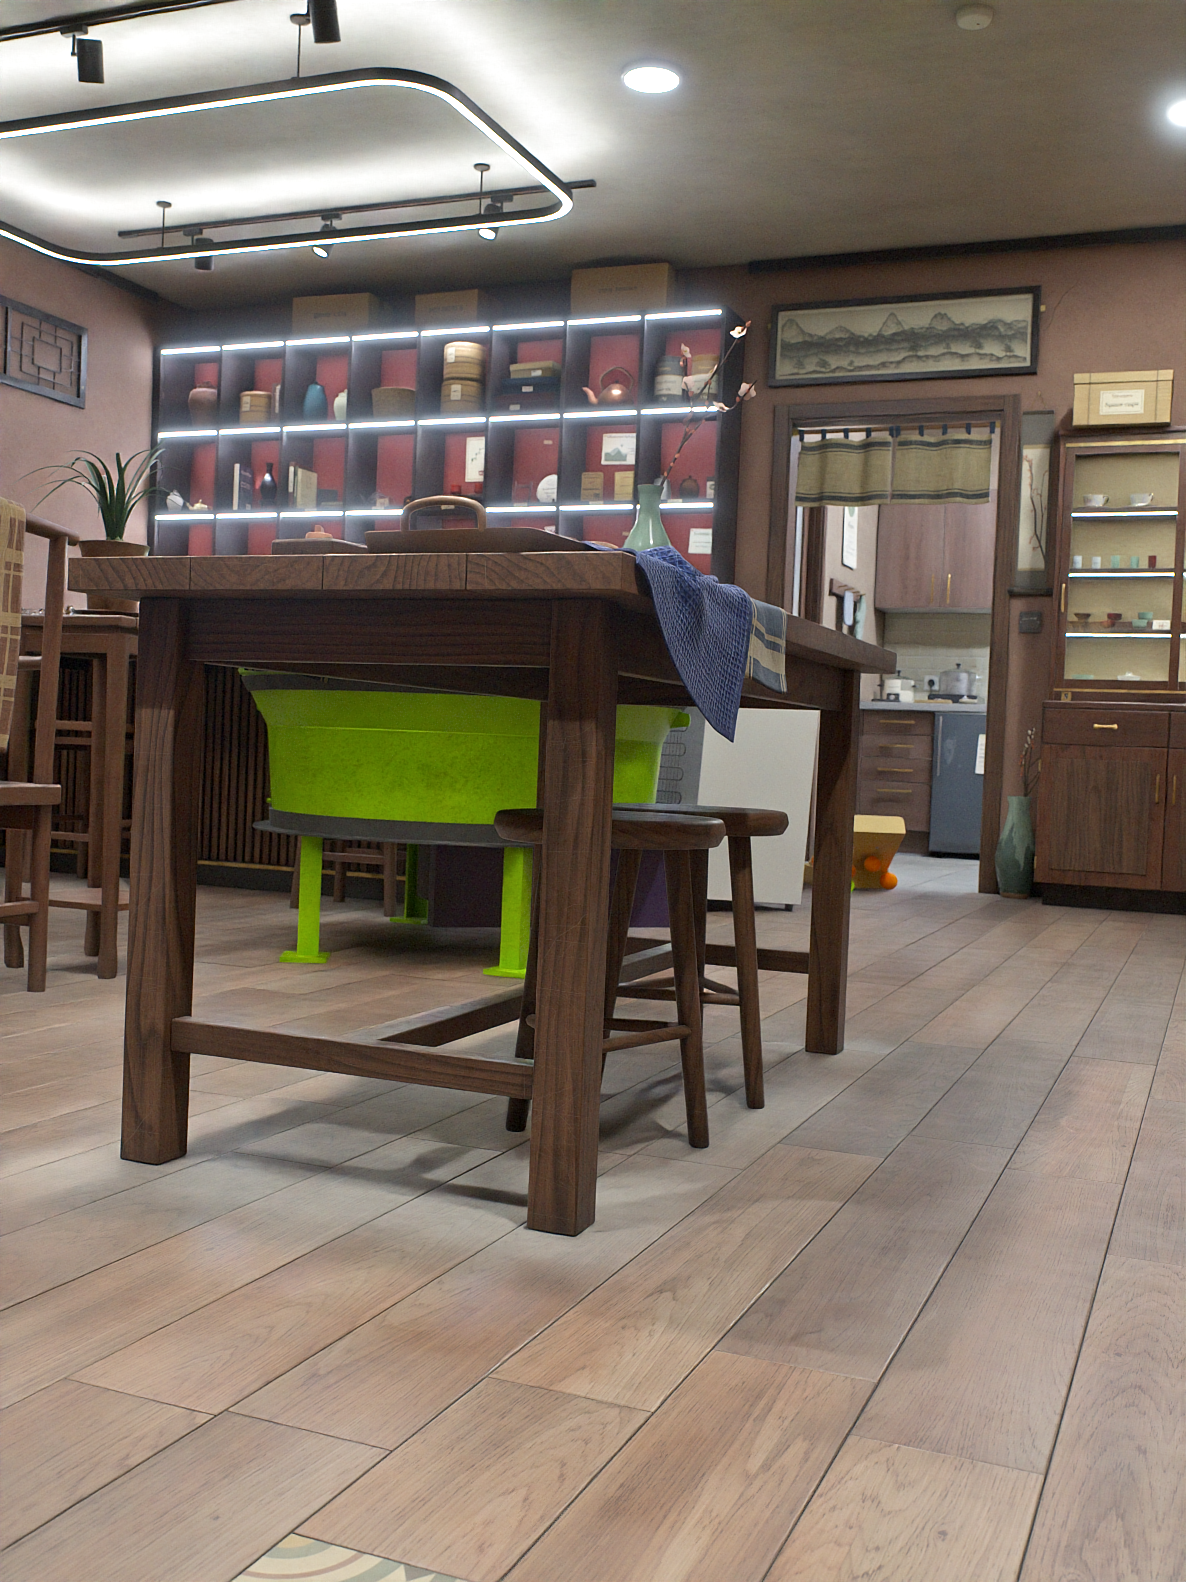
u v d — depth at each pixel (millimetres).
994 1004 3485
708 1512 1090
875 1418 1258
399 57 4998
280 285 7571
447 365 7244
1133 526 6300
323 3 4450
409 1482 1115
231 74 5180
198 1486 1096
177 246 6419
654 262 6975
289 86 4747
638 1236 1705
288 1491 1094
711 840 1971
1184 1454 1214
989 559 9057
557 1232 1697
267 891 5351
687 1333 1425
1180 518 5990
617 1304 1492
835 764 2797
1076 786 5995
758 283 6917
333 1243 1638
